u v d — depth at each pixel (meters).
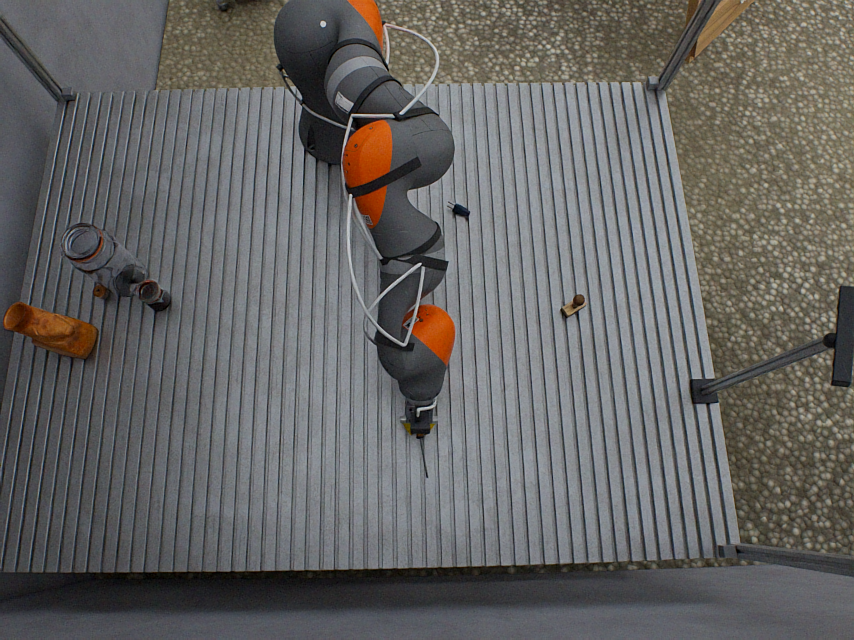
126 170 1.617
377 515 1.363
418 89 1.696
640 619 1.199
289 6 1.246
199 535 1.347
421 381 1.255
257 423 1.421
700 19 1.442
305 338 1.482
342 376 1.455
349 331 1.488
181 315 1.508
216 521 1.356
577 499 1.375
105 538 1.354
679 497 1.388
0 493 1.379
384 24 1.320
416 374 1.228
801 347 1.056
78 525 1.361
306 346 1.477
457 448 1.407
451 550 1.342
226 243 1.568
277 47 1.288
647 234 1.569
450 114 1.686
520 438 1.426
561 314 1.504
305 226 1.570
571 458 1.402
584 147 1.645
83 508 1.362
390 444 1.409
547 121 1.668
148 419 1.422
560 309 1.504
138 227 1.568
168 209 1.596
